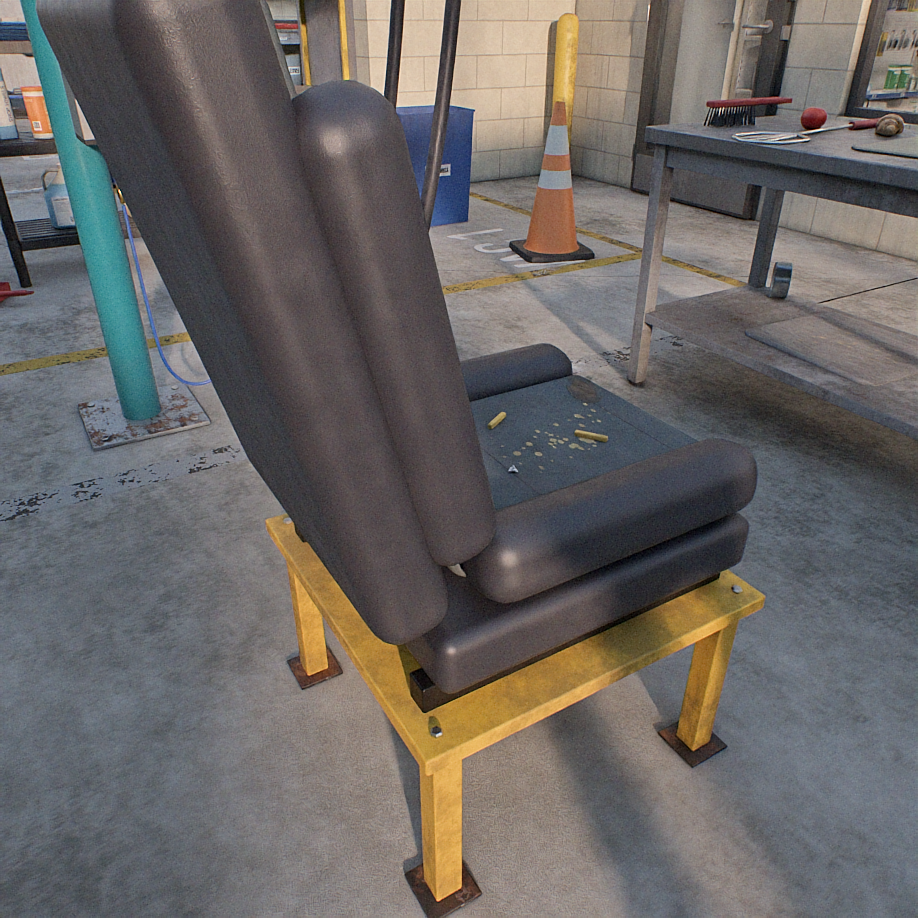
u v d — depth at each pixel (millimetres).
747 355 2084
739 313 2378
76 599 1582
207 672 1408
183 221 586
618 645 1016
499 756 1252
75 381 2518
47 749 1259
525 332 2927
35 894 1052
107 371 2589
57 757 1246
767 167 1887
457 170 4304
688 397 2434
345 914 1031
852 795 1192
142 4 451
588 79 5437
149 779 1211
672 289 3396
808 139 1883
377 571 739
